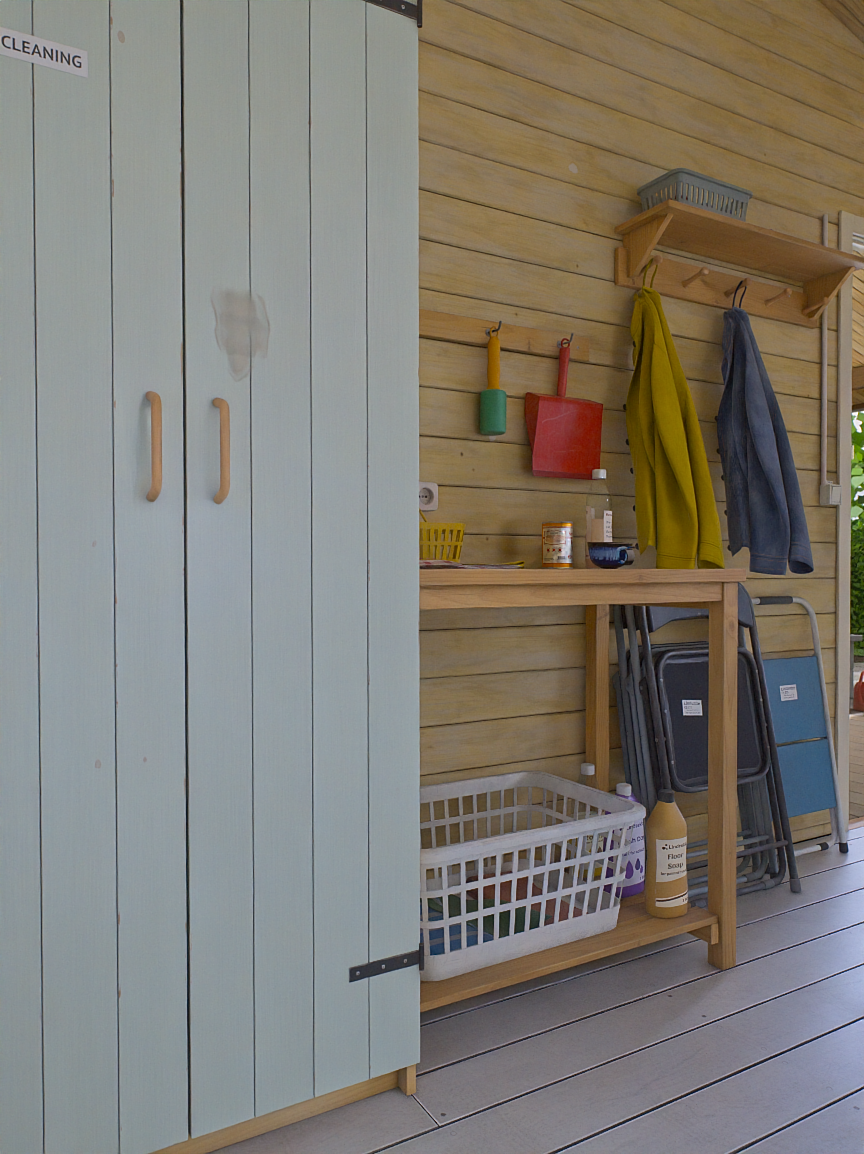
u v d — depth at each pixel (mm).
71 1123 1123
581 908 1869
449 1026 1616
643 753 2178
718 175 2473
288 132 1254
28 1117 1097
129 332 1145
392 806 1357
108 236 1130
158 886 1175
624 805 1822
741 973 1826
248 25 1224
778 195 2606
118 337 1138
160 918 1177
